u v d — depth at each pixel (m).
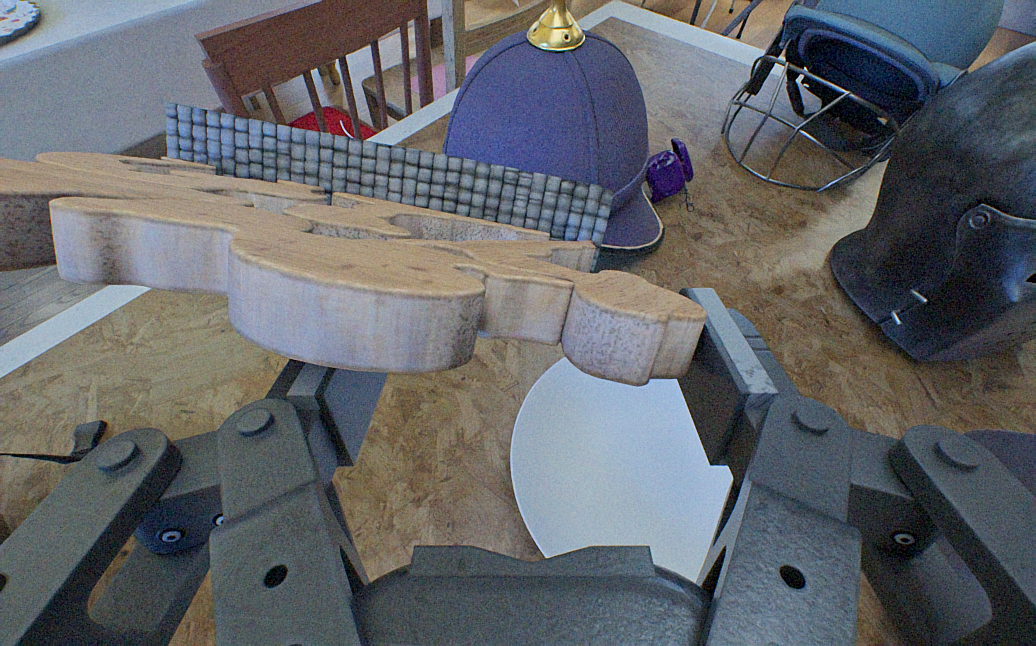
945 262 0.404
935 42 0.523
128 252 0.081
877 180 0.645
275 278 0.064
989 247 0.364
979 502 0.058
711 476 0.387
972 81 0.388
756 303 0.511
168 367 0.446
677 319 0.084
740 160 0.649
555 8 0.356
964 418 0.437
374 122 1.377
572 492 0.378
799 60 0.702
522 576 0.053
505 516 0.375
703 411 0.092
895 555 0.071
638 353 0.080
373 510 0.376
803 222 0.590
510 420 0.424
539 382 0.398
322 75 2.144
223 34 0.548
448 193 0.181
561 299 0.092
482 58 0.394
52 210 0.075
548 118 0.370
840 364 0.468
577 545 0.346
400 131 0.684
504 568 0.054
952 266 0.395
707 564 0.069
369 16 0.674
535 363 0.459
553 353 0.467
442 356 0.071
